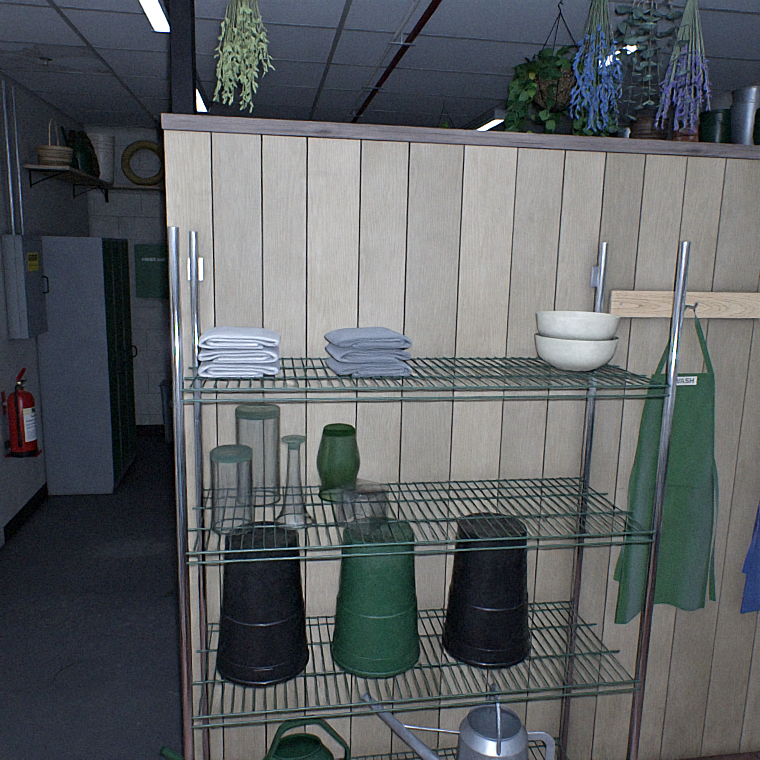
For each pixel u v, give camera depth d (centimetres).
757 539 227.4
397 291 198.8
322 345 198.3
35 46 355.2
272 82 420.3
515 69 377.0
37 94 471.0
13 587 357.2
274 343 162.4
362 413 203.9
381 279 197.4
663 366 211.3
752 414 225.2
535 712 233.1
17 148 422.5
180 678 285.6
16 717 259.8
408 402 205.4
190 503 200.6
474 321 204.1
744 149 207.1
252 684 175.8
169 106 500.9
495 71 382.2
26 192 449.7
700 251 211.6
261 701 215.8
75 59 378.5
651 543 176.8
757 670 244.6
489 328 205.2
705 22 294.3
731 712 246.3
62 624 323.8
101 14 303.0
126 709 265.8
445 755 223.5
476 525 191.7
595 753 239.9
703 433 218.0
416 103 470.2
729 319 217.4
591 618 229.6
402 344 168.2
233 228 188.2
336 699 220.1
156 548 407.1
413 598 185.8
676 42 206.1
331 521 208.7
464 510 214.9
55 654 300.1
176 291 145.8
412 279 198.7
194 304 186.1
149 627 323.0
